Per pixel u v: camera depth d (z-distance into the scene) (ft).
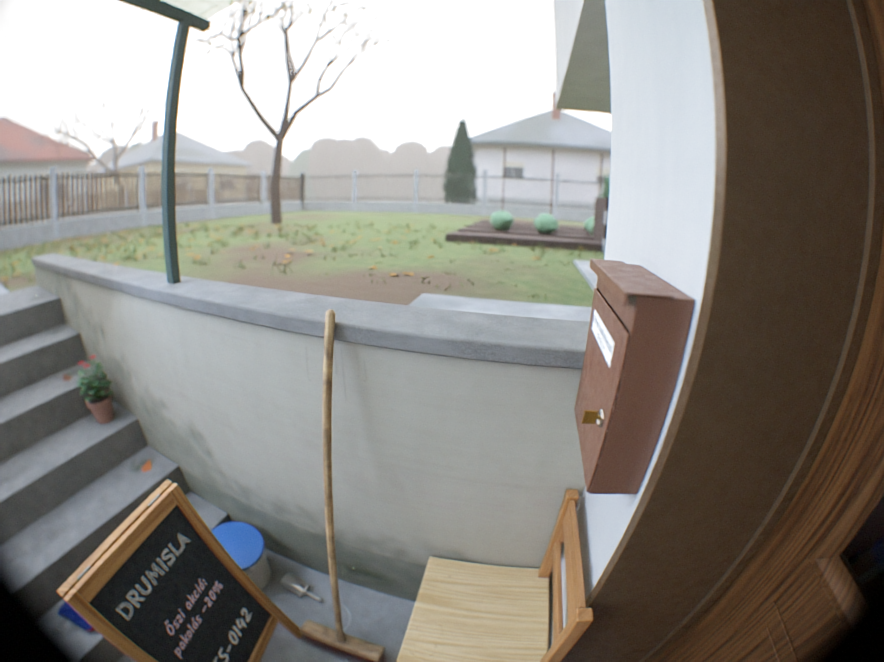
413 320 2.834
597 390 1.750
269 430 3.241
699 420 1.176
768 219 0.985
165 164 3.211
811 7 0.719
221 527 3.486
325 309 2.996
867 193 0.813
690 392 1.168
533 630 2.084
